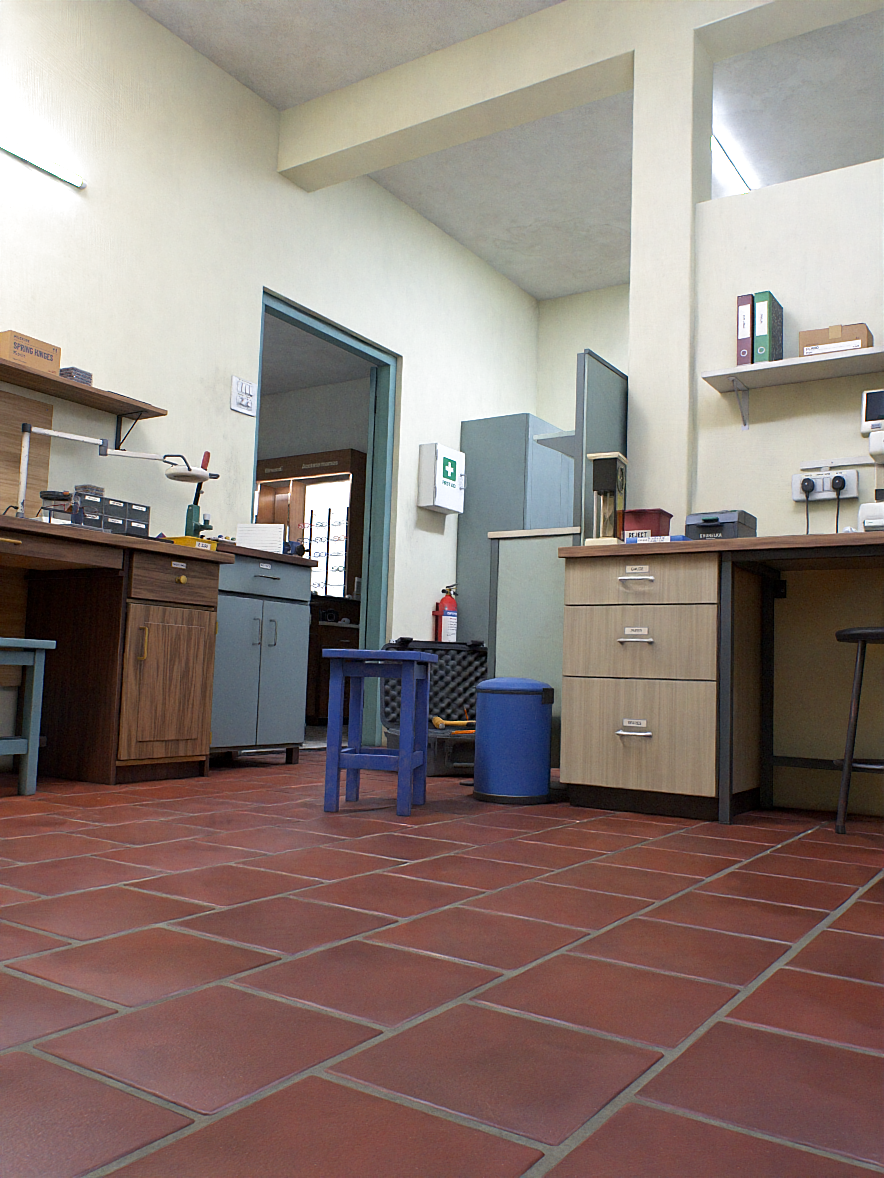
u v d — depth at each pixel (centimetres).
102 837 216.8
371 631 533.2
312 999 113.9
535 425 575.9
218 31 407.8
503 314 643.1
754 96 439.8
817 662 312.7
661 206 352.0
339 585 856.1
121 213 386.2
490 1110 86.3
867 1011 116.5
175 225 409.3
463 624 581.5
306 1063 95.1
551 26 384.9
